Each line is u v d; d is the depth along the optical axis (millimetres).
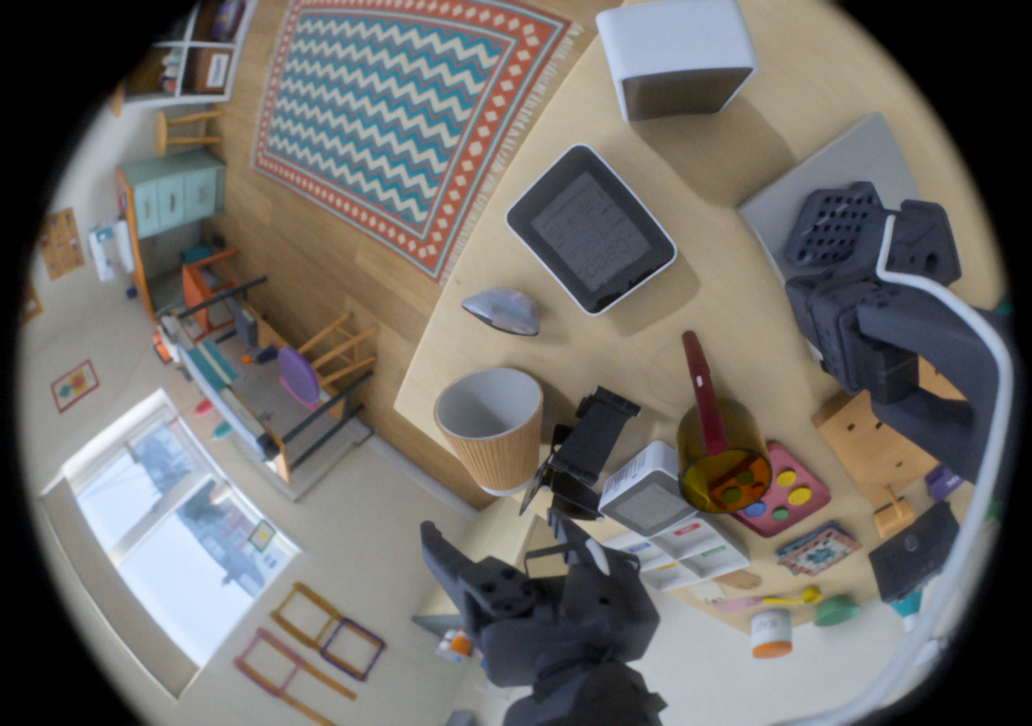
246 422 1115
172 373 1422
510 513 1423
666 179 185
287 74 868
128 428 1125
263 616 1062
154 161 932
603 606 90
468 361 342
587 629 85
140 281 1182
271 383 1806
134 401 1152
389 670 1222
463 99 826
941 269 69
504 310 245
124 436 1099
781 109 121
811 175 127
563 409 331
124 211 869
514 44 665
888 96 66
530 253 255
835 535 259
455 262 1207
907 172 83
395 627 1403
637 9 73
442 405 302
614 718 51
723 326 226
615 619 85
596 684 64
